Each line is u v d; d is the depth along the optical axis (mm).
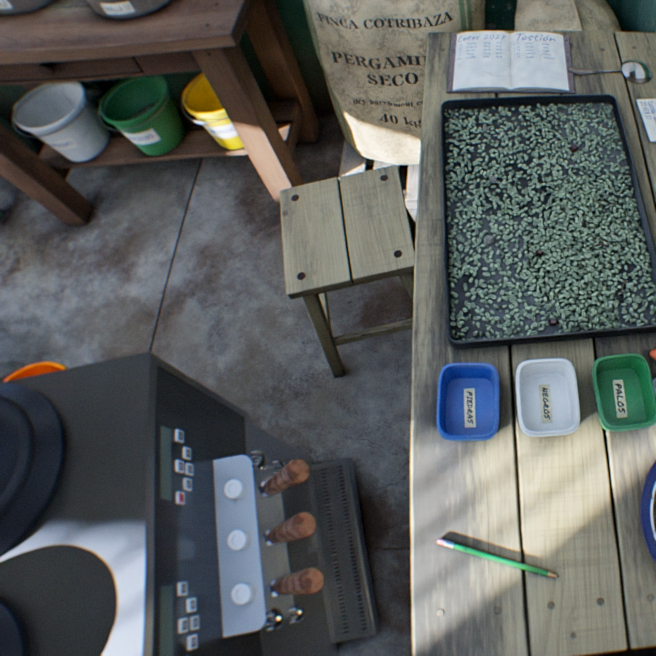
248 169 1960
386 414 1568
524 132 1066
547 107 1102
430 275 916
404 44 1408
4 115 1898
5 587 566
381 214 1300
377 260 1240
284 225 1271
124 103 1613
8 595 563
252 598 741
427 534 725
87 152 1634
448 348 857
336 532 1363
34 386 681
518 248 944
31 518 592
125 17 1155
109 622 557
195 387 835
